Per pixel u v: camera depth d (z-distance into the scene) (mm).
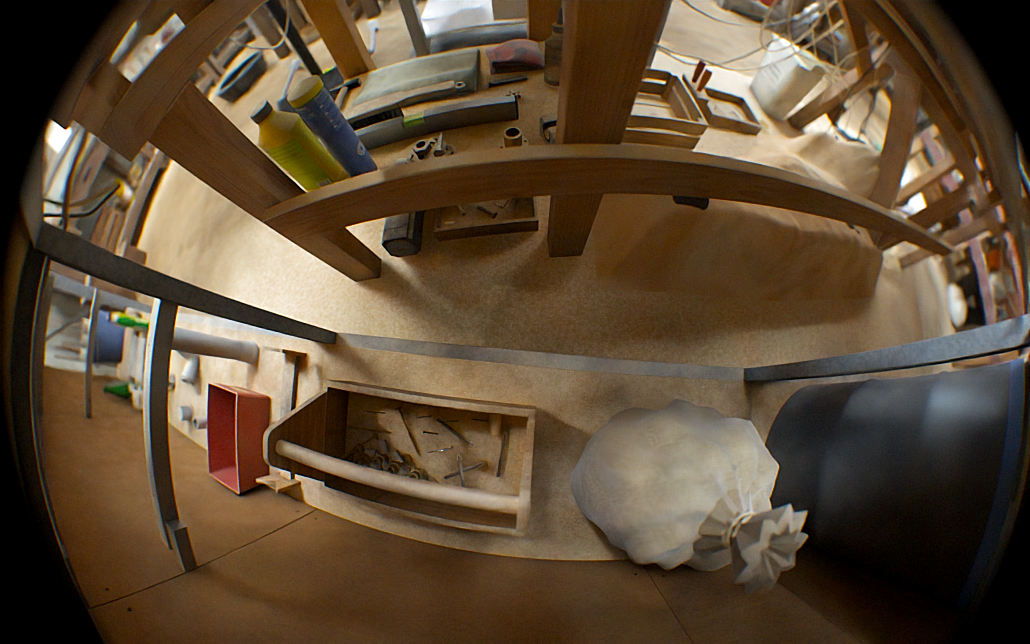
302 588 263
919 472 132
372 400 554
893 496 165
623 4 147
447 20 639
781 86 660
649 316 703
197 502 308
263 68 977
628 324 701
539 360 572
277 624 171
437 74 508
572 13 169
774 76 669
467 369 572
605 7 152
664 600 348
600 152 342
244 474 445
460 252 737
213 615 115
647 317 703
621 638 271
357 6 976
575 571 464
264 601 197
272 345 589
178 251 804
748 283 685
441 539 519
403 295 723
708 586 362
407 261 738
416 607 311
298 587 260
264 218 344
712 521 274
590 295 714
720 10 1060
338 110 320
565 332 701
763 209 547
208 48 104
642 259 675
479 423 545
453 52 538
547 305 712
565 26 202
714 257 638
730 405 549
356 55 483
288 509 469
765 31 1045
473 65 518
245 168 257
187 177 902
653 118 664
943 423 116
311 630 192
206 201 838
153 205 914
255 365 582
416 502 490
